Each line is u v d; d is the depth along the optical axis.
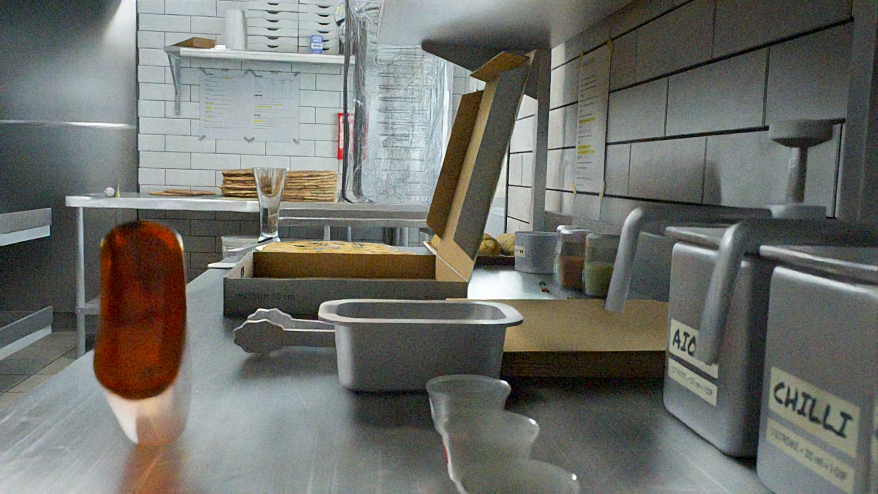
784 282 0.442
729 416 0.509
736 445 0.508
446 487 0.453
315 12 4.440
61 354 4.243
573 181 1.739
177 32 4.594
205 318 0.925
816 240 0.401
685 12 1.168
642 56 1.341
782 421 0.441
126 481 0.447
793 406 0.429
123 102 4.713
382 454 0.502
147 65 4.595
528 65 0.993
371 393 0.638
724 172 1.033
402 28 1.621
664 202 1.238
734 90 1.011
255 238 4.174
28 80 4.641
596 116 1.580
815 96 0.832
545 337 0.756
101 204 3.908
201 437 0.523
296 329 0.763
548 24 1.526
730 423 0.508
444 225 1.301
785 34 0.893
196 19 4.596
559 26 1.543
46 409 0.570
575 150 1.736
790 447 0.431
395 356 0.633
